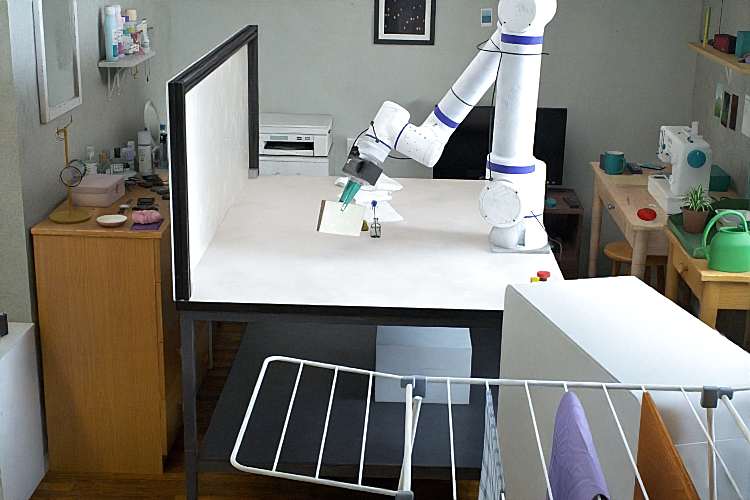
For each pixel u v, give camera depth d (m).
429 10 5.398
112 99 4.464
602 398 2.499
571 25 5.401
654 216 4.200
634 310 2.845
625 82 5.472
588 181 5.626
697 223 3.985
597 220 5.212
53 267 3.549
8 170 3.441
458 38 5.440
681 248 3.836
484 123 5.346
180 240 3.181
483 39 5.437
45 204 3.687
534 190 3.633
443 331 3.880
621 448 2.420
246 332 4.403
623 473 2.417
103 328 3.604
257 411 3.714
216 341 4.914
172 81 3.063
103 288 3.564
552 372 2.772
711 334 2.692
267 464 3.387
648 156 5.576
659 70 5.449
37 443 3.646
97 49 4.232
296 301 3.241
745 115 4.591
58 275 3.556
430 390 3.791
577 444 2.048
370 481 3.738
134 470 3.753
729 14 4.877
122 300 3.573
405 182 4.693
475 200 4.425
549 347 2.783
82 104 4.063
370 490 1.839
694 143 4.206
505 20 3.389
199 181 3.561
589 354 2.555
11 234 3.503
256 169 4.709
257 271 3.501
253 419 3.655
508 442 3.107
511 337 3.040
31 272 3.571
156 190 3.980
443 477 3.384
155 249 3.521
